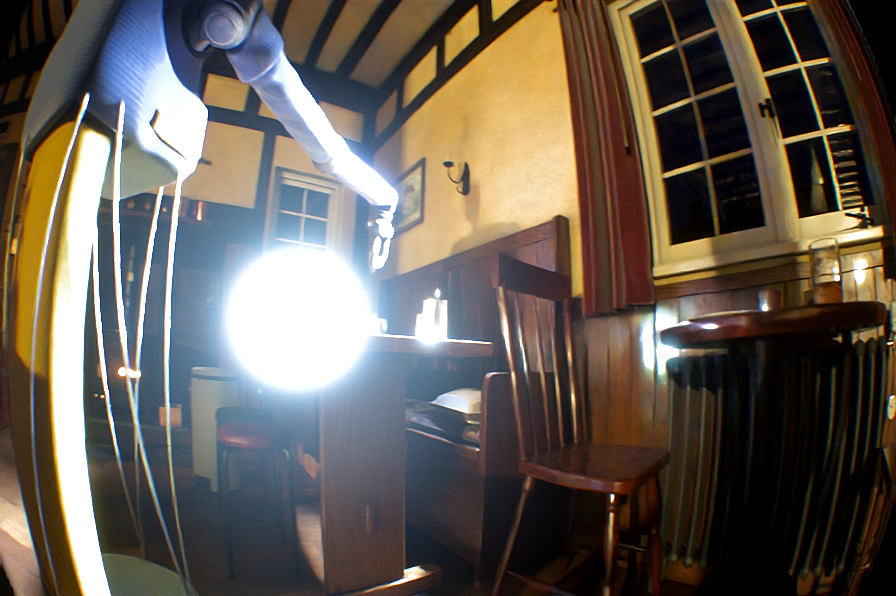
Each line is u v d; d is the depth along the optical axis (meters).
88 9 0.293
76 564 0.300
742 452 0.706
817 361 0.623
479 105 2.207
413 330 2.589
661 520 1.012
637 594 0.998
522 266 1.219
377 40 2.939
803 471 0.676
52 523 0.282
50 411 0.318
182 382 3.111
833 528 0.498
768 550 0.659
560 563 1.256
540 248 1.691
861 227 0.545
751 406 0.807
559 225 1.551
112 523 1.037
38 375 0.307
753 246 0.974
